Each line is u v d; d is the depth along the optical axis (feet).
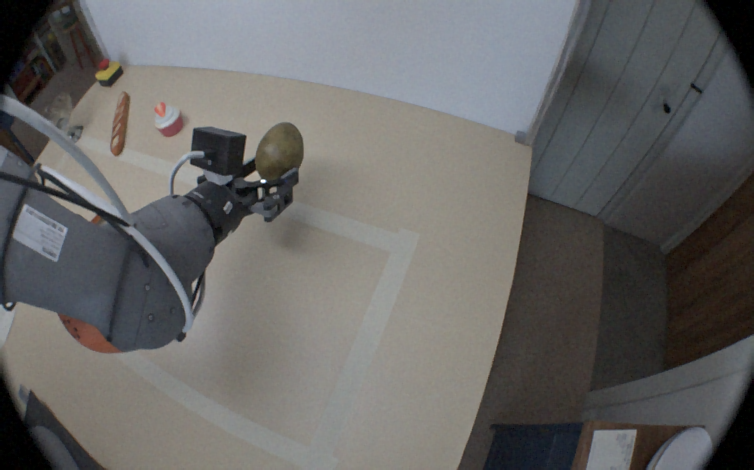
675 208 4.288
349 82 2.407
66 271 0.633
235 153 1.278
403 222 1.975
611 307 4.691
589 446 1.742
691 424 1.835
